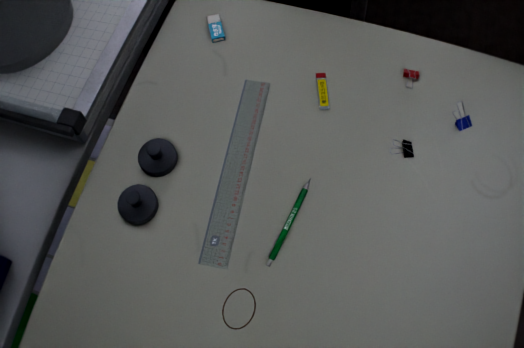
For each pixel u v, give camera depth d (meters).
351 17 1.743
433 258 0.746
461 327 0.702
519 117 0.831
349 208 0.785
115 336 0.725
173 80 0.893
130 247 0.778
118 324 0.732
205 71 0.897
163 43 0.927
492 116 0.834
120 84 0.922
